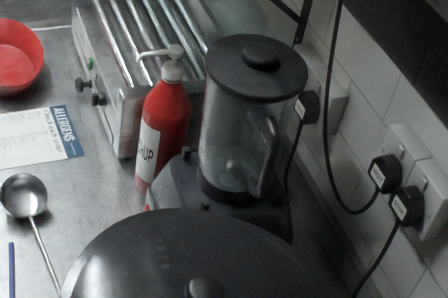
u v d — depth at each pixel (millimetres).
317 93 1172
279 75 955
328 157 1133
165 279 798
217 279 766
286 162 1354
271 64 953
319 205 1241
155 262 819
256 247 850
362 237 1133
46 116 1467
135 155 1371
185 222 881
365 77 1087
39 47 1568
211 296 747
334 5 1154
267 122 938
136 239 853
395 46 1008
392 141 978
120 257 830
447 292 921
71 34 1691
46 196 1261
